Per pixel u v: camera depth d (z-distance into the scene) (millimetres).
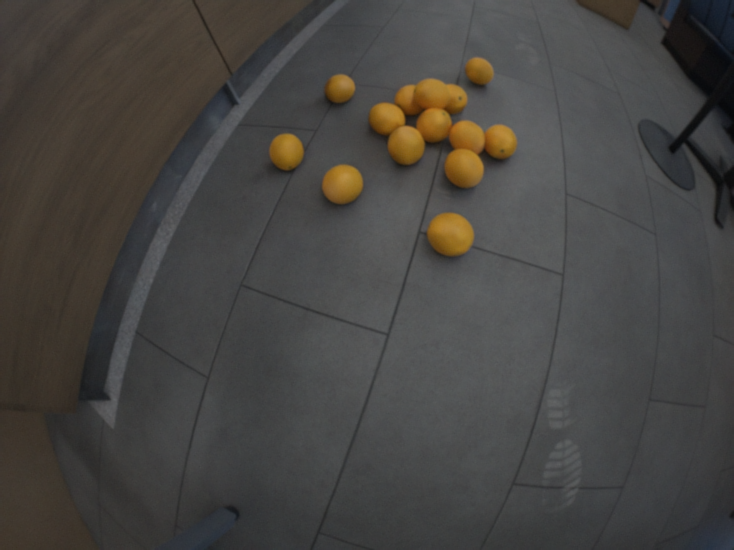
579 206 531
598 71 690
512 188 558
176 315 545
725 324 373
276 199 603
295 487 422
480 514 373
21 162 202
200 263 576
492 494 384
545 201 542
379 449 435
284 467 435
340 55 764
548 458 390
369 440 441
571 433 398
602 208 524
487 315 486
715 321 387
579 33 794
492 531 357
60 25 141
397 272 527
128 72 345
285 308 527
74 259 372
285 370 491
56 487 353
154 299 563
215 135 702
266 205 601
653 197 518
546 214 533
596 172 554
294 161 580
